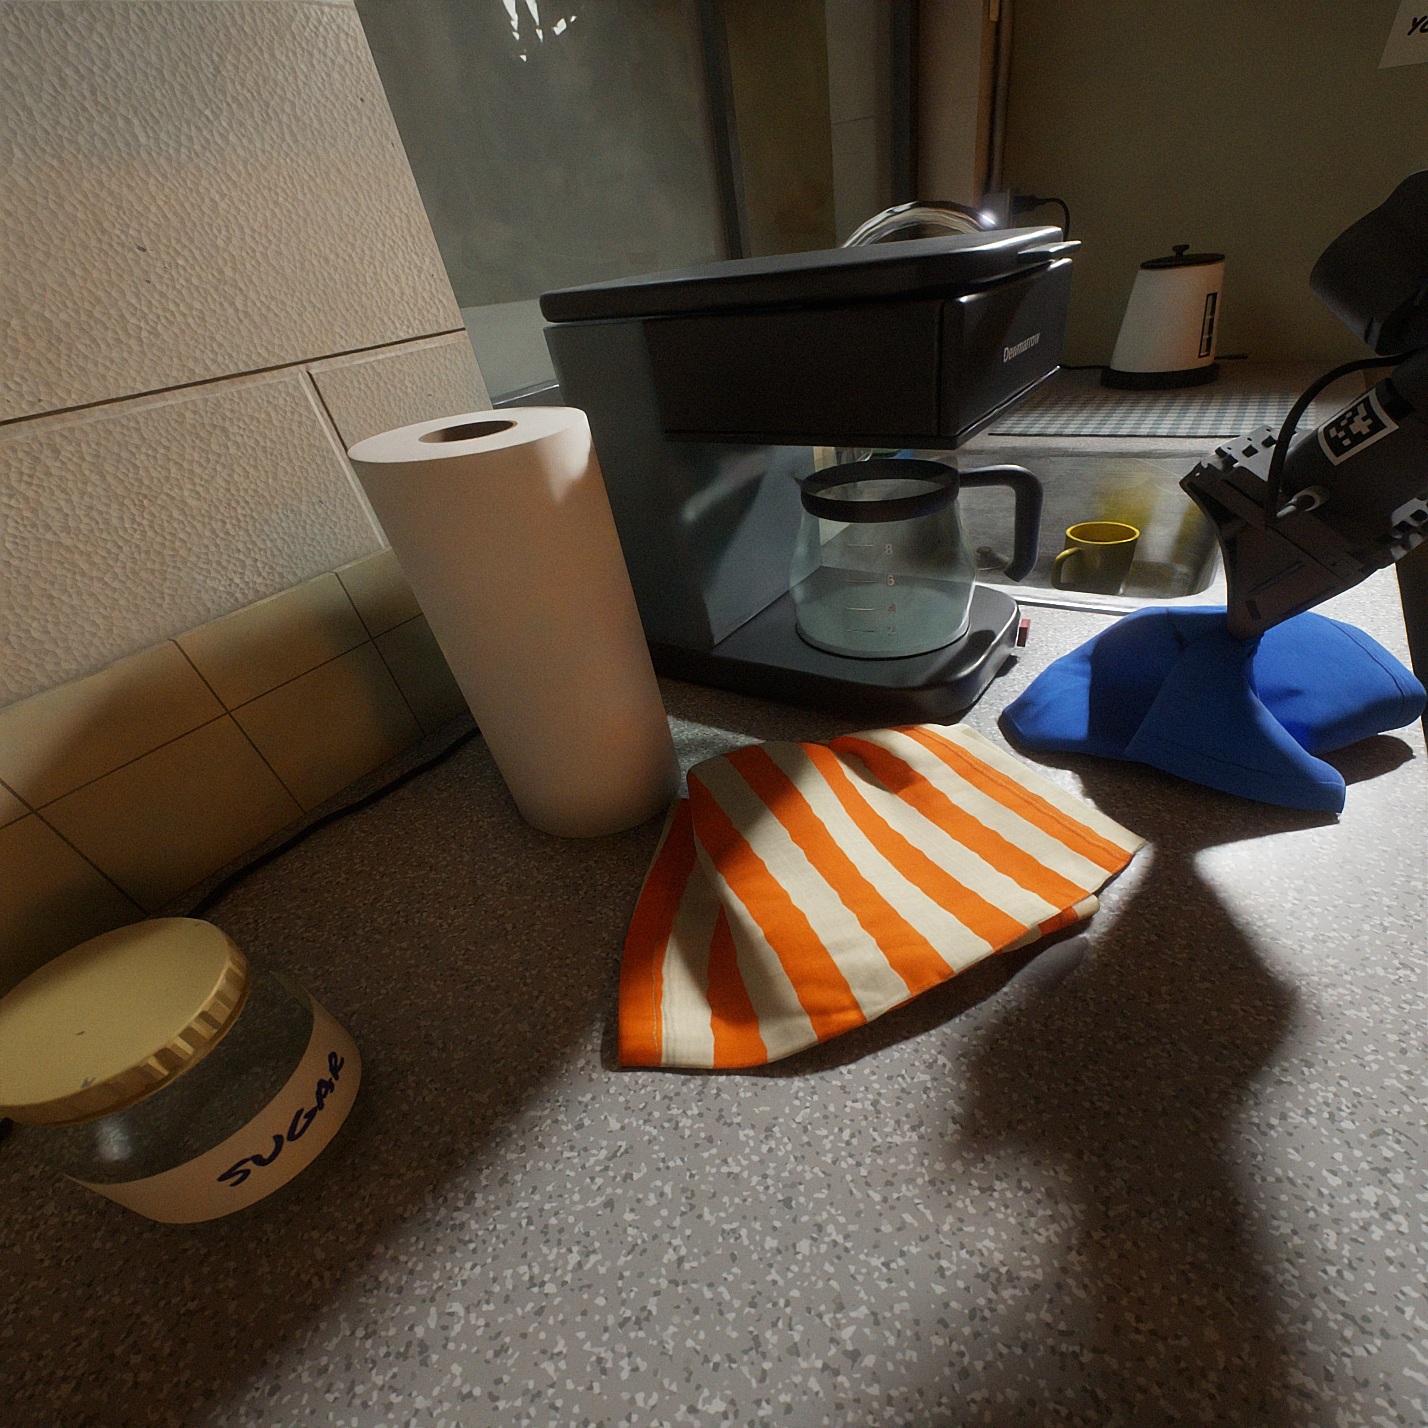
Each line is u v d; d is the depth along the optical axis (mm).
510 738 431
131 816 443
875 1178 292
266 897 467
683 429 472
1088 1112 303
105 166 371
